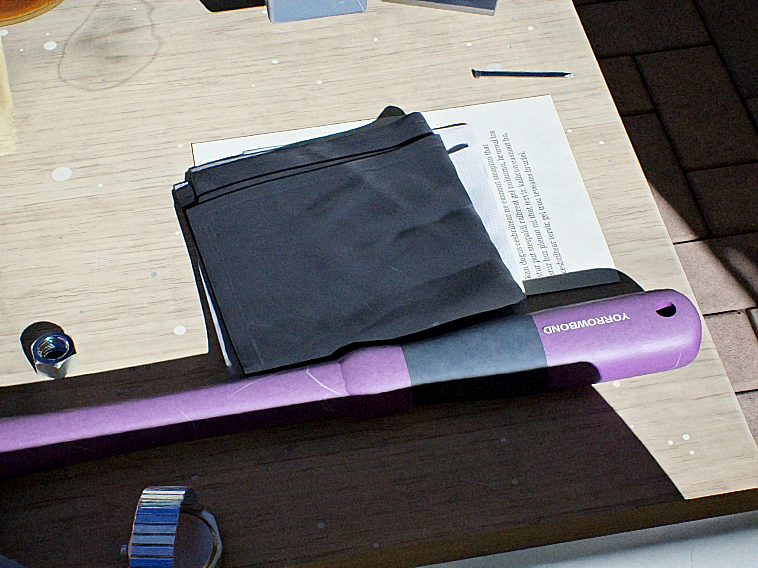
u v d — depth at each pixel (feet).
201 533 2.024
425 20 2.736
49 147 2.545
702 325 2.277
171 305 2.319
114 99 2.617
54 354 2.263
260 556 2.036
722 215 6.407
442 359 2.140
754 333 6.021
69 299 2.331
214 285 2.298
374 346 2.169
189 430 2.098
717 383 2.206
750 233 6.342
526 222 2.411
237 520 2.073
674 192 6.500
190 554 2.005
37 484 2.116
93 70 2.666
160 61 2.678
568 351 2.143
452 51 2.681
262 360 2.172
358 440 2.153
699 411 2.175
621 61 7.034
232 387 2.121
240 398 2.109
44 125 2.579
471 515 2.071
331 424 2.172
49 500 2.099
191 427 2.097
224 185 2.437
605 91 2.609
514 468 2.118
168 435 2.094
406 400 2.132
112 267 2.371
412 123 2.503
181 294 2.333
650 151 6.661
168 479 2.117
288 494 2.098
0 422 2.094
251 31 2.725
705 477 2.103
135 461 2.138
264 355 2.180
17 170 2.511
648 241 2.385
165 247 2.396
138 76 2.654
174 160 2.520
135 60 2.681
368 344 2.190
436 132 2.536
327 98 2.609
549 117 2.564
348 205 2.384
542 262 2.357
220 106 2.601
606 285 2.329
